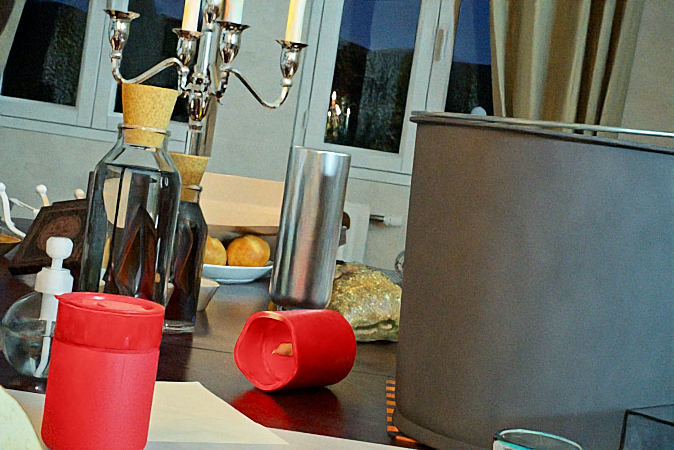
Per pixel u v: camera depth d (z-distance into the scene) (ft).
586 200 3.049
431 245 3.293
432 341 3.280
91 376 2.636
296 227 4.612
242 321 5.114
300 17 5.937
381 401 3.854
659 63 15.466
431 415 3.284
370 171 15.995
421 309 3.327
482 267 3.156
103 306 2.713
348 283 4.990
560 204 3.061
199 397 3.512
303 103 15.957
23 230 7.556
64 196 15.679
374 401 3.838
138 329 2.660
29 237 5.544
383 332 5.041
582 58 14.786
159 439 2.953
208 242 6.322
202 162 4.553
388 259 15.660
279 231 4.679
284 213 4.655
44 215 5.630
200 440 3.001
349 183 15.613
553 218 3.068
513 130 3.095
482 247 3.155
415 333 3.353
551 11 15.271
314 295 4.632
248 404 3.526
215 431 3.115
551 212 3.069
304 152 4.601
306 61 15.925
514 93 15.128
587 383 3.105
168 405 3.356
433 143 3.312
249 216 6.770
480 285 3.161
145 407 2.717
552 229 3.071
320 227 4.610
